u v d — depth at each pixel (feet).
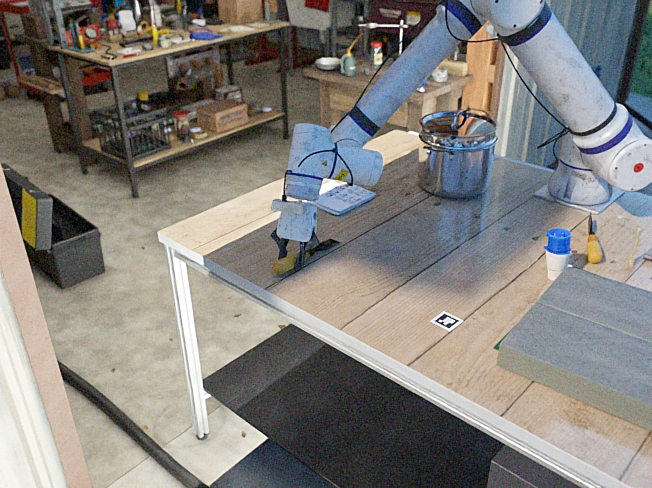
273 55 23.054
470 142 6.532
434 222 6.439
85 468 6.352
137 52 12.729
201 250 6.011
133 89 20.769
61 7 14.254
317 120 17.881
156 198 13.607
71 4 14.443
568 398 4.248
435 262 5.769
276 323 9.715
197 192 13.844
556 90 5.527
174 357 9.053
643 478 3.682
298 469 7.307
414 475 6.271
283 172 14.732
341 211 6.562
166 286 10.644
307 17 20.426
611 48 14.985
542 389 4.325
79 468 6.293
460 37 5.669
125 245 11.863
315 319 5.084
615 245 5.992
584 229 6.270
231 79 17.157
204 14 15.749
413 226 6.371
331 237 6.197
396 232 6.267
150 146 13.923
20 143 16.579
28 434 5.722
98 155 13.955
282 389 7.351
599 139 5.760
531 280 5.492
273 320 9.782
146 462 7.426
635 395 3.974
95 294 10.465
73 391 8.479
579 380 4.146
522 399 4.245
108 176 14.656
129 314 9.968
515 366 4.424
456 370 4.502
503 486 5.577
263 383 7.442
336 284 5.476
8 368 5.356
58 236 11.008
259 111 16.121
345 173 5.614
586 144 5.855
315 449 6.572
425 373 4.478
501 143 12.151
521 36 5.222
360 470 6.332
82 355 9.120
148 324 9.737
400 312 5.111
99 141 14.583
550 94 5.605
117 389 8.499
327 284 5.478
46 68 14.973
